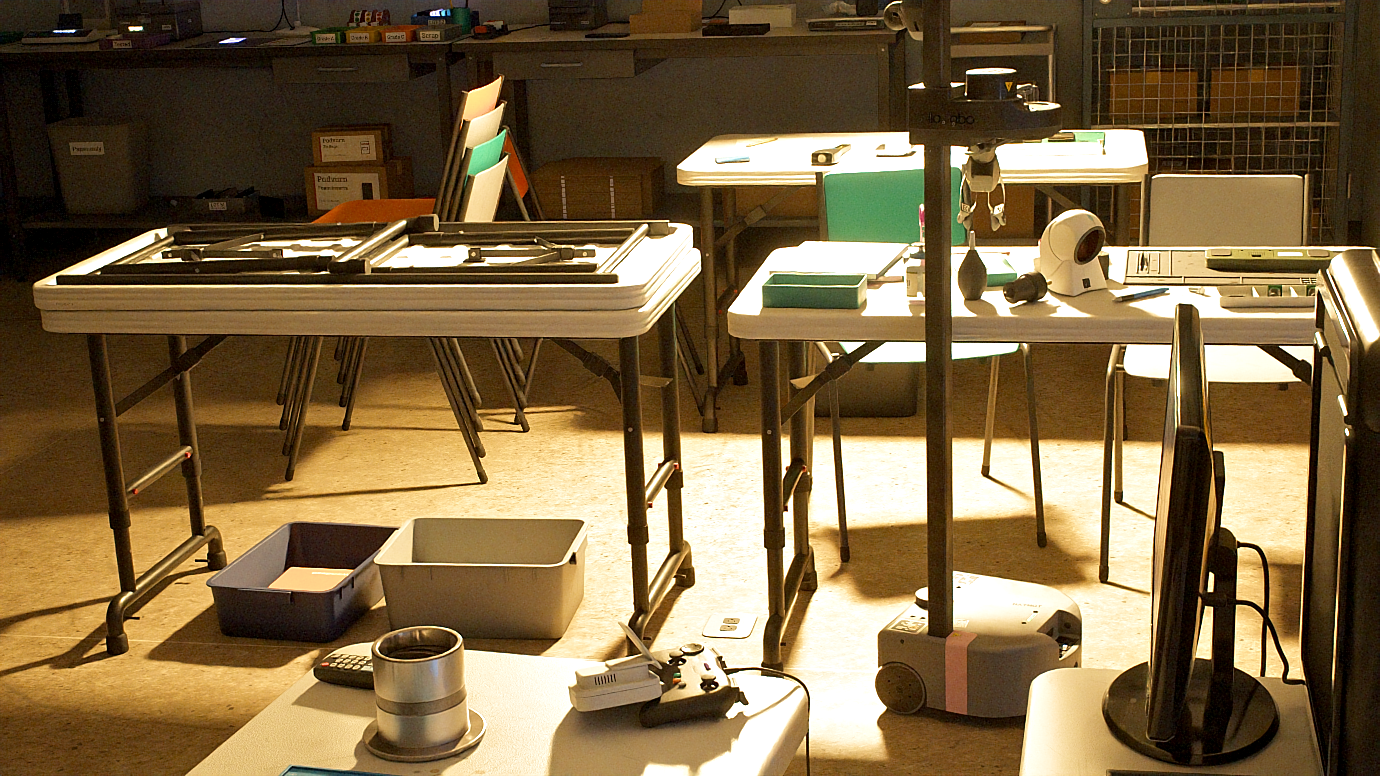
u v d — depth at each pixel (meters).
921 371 5.905
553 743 2.144
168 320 3.757
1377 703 1.773
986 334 3.453
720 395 5.739
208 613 4.238
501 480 5.049
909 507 4.718
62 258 8.161
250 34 7.763
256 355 6.429
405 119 7.936
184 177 8.194
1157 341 3.398
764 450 3.720
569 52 7.022
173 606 4.286
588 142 7.813
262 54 7.218
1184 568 1.848
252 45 7.265
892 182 4.718
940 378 3.413
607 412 5.615
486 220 5.115
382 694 2.125
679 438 4.121
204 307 3.734
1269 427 5.221
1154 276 3.674
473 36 7.169
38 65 7.463
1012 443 5.176
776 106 7.626
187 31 7.638
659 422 5.497
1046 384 5.711
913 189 4.720
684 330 5.925
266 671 3.922
